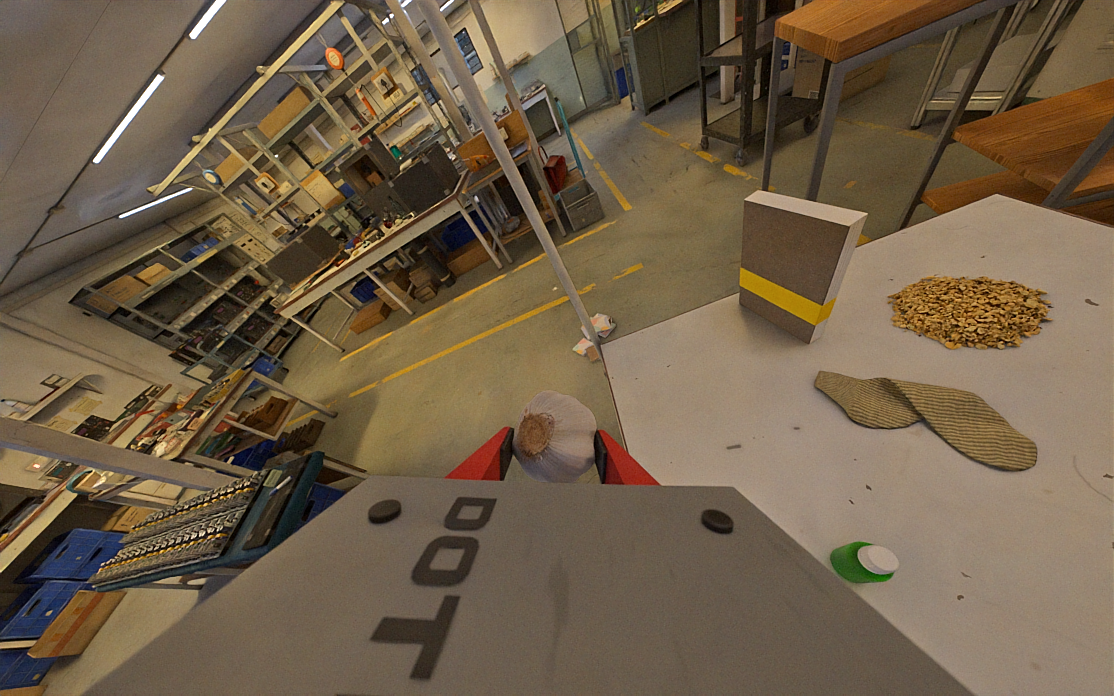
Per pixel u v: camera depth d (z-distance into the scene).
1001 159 0.794
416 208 2.465
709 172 2.340
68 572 2.447
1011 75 1.286
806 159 1.902
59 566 2.419
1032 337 0.334
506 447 0.141
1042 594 0.234
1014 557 0.251
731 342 0.511
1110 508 0.243
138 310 3.766
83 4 1.207
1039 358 0.320
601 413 1.426
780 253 0.402
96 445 1.413
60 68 1.375
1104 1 1.003
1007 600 0.240
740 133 2.016
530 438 0.145
